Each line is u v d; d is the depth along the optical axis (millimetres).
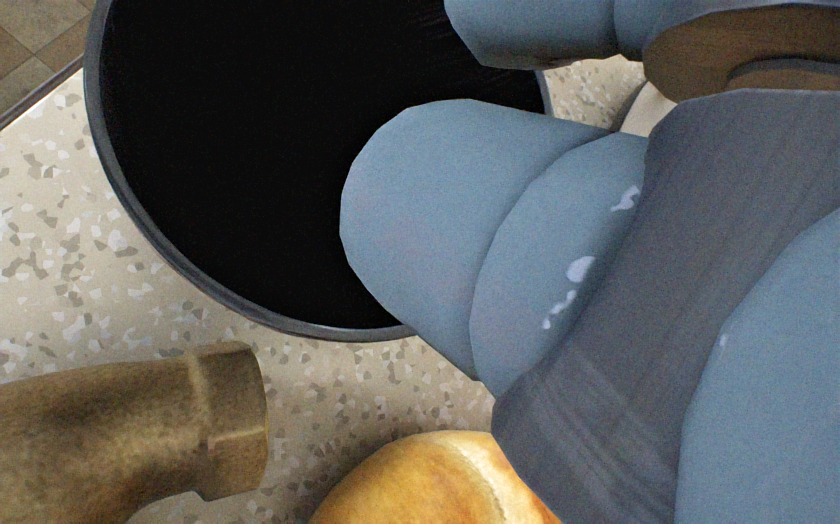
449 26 162
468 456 152
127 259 158
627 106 232
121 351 152
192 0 141
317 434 166
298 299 144
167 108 145
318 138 174
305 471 162
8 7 1018
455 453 150
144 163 132
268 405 163
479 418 187
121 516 112
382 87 179
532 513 142
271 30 164
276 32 165
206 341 160
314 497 162
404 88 178
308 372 169
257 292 138
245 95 165
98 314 152
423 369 184
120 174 100
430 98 176
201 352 133
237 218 155
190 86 152
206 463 119
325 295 150
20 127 156
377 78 178
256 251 153
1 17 1010
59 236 153
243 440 121
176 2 136
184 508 149
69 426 106
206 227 145
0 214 149
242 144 163
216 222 149
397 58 175
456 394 186
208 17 149
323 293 150
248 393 126
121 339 152
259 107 167
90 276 153
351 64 177
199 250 136
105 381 117
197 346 144
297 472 161
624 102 241
